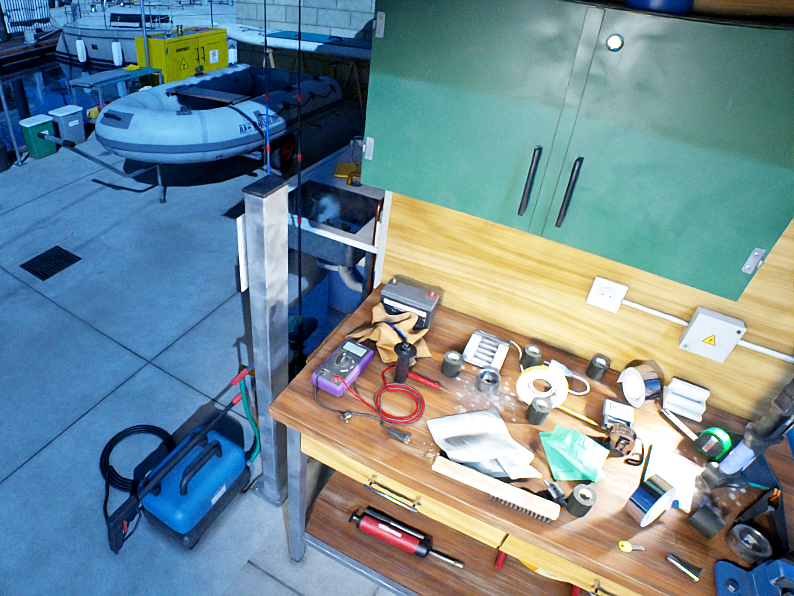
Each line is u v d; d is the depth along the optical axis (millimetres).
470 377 1223
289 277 3103
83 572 1555
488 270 1325
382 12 871
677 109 694
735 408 1110
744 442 876
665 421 1100
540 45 760
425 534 1559
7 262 3125
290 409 1122
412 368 1244
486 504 929
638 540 853
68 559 1587
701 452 1021
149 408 2200
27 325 2615
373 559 1484
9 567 1537
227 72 4592
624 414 1091
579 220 874
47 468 1889
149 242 3389
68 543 1636
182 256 3256
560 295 1242
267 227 1168
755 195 688
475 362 1257
